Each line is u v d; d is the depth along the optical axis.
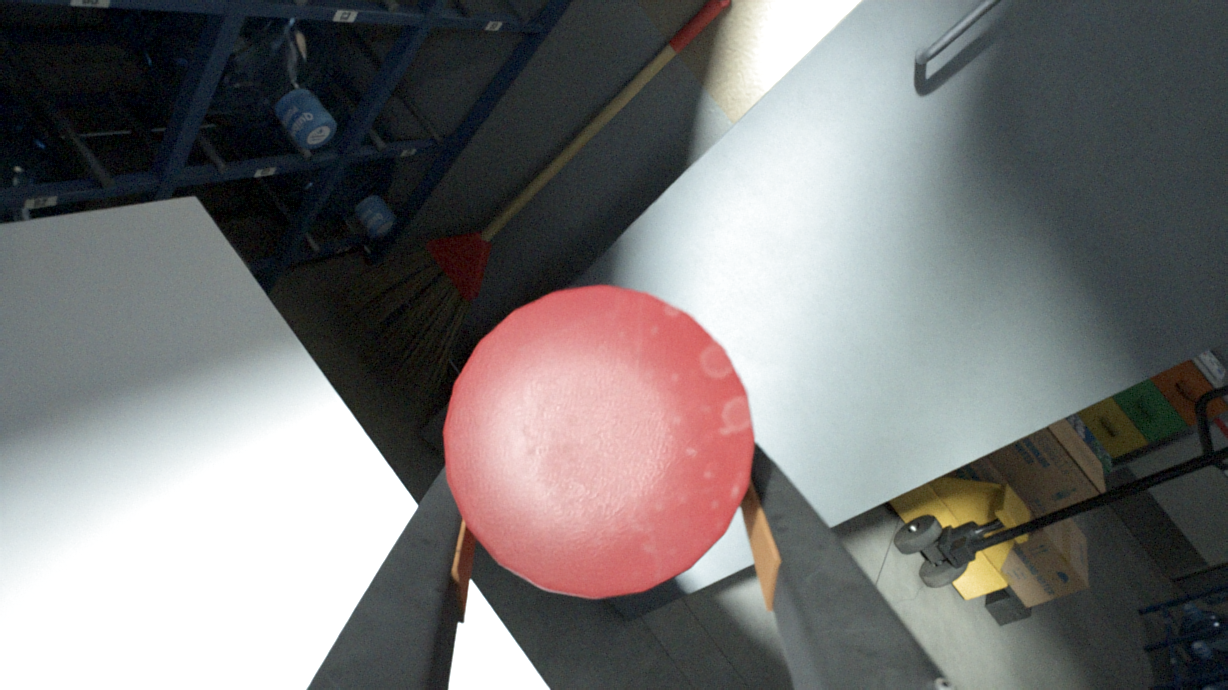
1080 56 0.845
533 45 1.343
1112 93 0.853
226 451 0.575
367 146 1.305
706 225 1.106
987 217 0.969
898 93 0.927
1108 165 0.892
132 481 0.521
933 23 0.875
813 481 1.293
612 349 0.143
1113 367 1.017
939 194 0.974
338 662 0.125
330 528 0.596
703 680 1.739
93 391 0.537
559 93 1.382
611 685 1.566
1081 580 2.663
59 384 0.525
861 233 1.035
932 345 1.087
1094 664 3.248
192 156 1.603
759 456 0.182
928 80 0.908
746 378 1.226
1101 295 0.973
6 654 0.430
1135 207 0.906
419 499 1.509
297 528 0.579
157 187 1.002
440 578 0.144
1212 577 4.651
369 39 1.573
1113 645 3.511
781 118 0.989
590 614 1.631
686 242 1.132
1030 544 2.713
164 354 0.585
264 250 1.592
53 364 0.529
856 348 1.131
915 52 0.897
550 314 0.145
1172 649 3.615
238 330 0.637
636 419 0.140
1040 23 0.841
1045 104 0.881
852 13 0.898
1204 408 1.969
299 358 0.661
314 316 1.584
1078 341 1.014
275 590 0.544
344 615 0.566
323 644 0.545
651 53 1.266
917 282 1.045
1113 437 4.380
